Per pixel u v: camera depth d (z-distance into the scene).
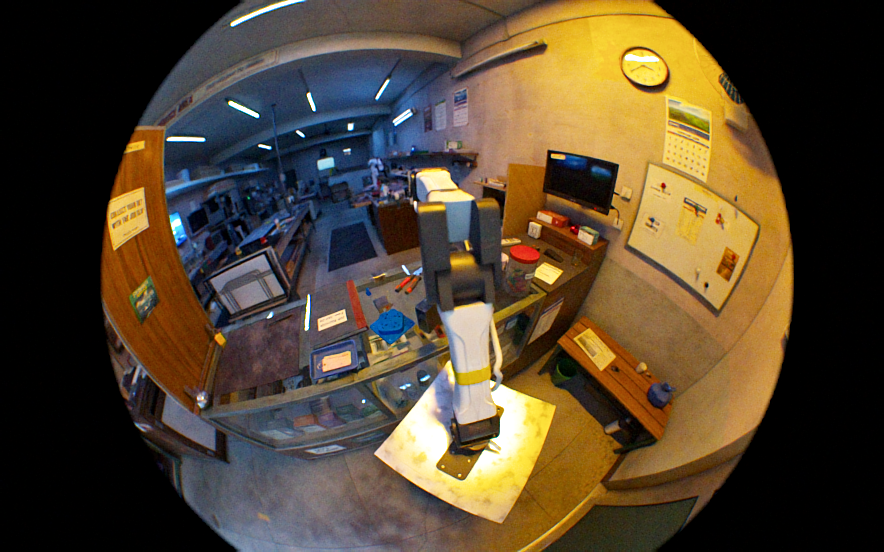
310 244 3.437
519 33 0.590
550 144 1.030
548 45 0.535
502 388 0.428
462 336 0.226
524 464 0.263
